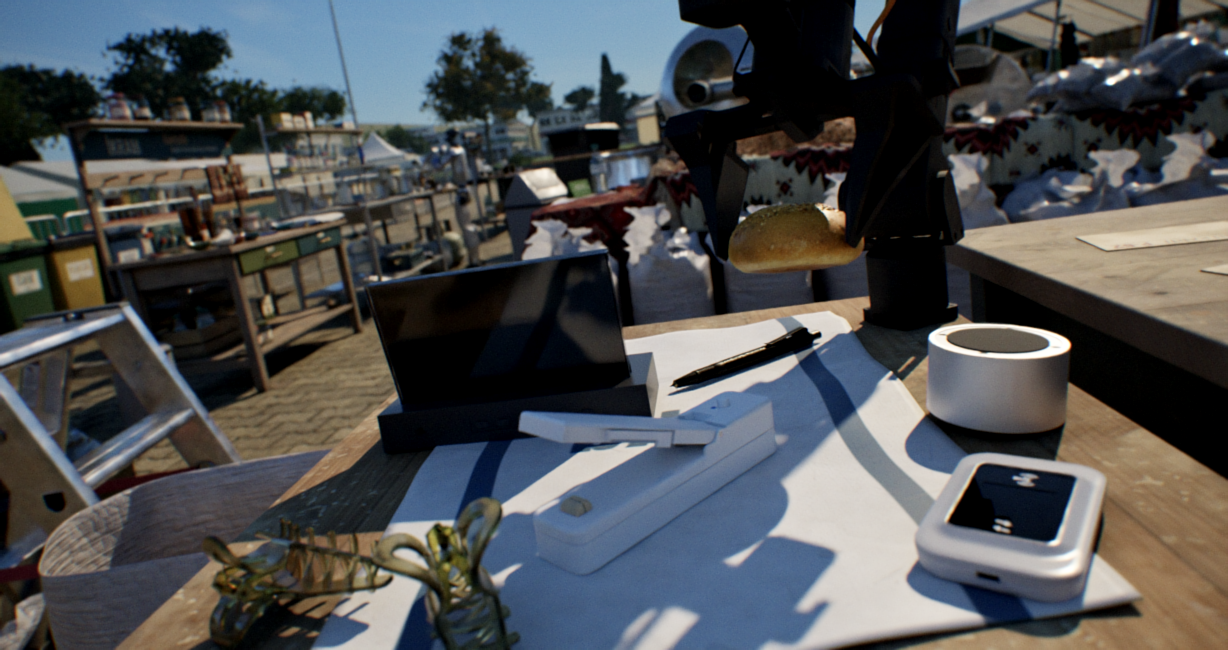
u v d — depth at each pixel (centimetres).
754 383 52.4
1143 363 53.4
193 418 159.6
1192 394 48.4
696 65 555.7
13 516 161.8
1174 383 50.2
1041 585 25.6
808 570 29.7
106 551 78.1
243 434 314.1
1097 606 25.2
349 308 487.7
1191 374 48.3
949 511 29.9
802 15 42.0
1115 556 28.1
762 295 220.0
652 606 29.1
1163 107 242.8
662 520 34.8
